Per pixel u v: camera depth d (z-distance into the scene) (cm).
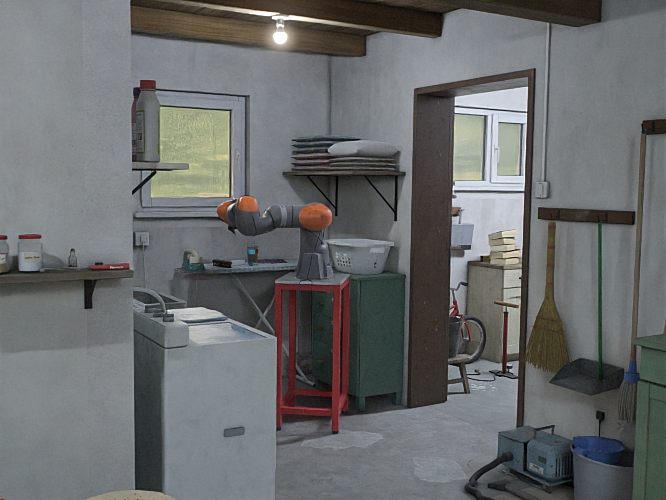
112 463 254.4
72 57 237.8
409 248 491.3
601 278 355.7
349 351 489.3
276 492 356.8
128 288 252.5
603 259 359.6
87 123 241.7
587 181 366.2
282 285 438.6
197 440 276.9
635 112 341.8
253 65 537.7
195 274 528.0
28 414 239.5
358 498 351.2
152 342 280.0
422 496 354.4
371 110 523.9
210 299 535.1
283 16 402.9
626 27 344.5
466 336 657.4
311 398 514.5
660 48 329.9
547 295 380.1
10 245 233.0
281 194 556.9
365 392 487.0
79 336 245.7
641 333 342.8
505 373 584.1
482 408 496.5
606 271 358.3
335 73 563.2
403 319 497.8
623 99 347.1
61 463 245.9
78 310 244.8
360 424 459.9
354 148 478.7
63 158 238.8
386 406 498.1
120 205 249.0
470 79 434.0
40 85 233.7
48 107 235.4
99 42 241.6
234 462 285.1
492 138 662.8
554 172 383.9
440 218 494.1
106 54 243.0
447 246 498.9
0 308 232.9
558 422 386.9
